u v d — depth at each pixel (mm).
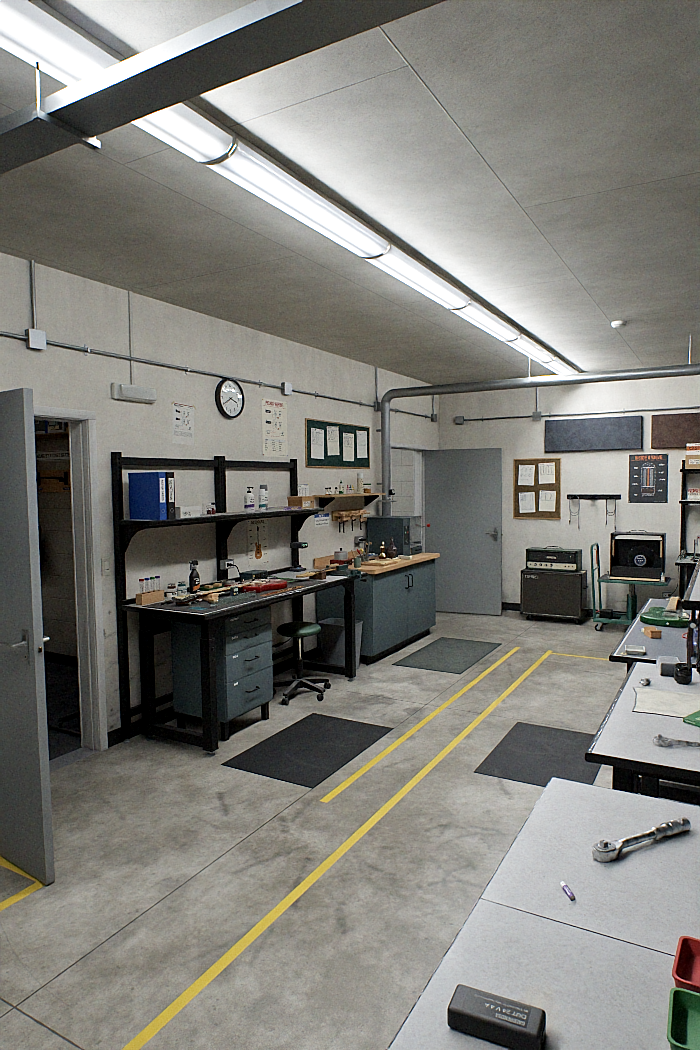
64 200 2878
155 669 4542
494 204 2982
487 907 1157
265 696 4602
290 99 2138
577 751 4059
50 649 6234
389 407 7191
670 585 7566
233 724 4596
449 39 1849
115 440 4204
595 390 7833
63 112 1817
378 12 1442
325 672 5832
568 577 7595
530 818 1462
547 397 8110
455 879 2773
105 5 1694
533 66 1974
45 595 6219
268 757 4027
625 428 7645
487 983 979
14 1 1614
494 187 2806
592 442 7833
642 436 7613
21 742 2779
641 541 7348
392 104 2174
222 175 2669
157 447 4514
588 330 5545
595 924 1107
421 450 8456
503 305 4727
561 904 1161
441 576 8419
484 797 3494
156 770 3865
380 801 3465
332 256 3658
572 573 7554
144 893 2695
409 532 7322
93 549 4064
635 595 7223
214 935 2440
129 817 3318
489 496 8113
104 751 4145
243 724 4594
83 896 2676
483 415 8518
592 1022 903
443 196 2893
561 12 1741
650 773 2170
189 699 4410
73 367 3921
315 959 2311
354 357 6668
